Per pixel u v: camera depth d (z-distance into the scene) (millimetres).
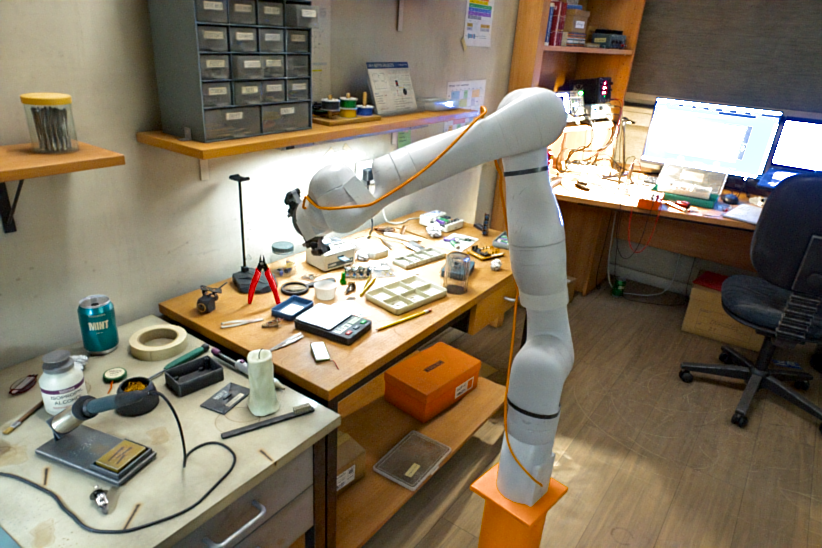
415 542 1696
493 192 2721
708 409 2419
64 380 977
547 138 840
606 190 2727
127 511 818
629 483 1982
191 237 1408
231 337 1239
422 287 1511
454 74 2151
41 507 815
